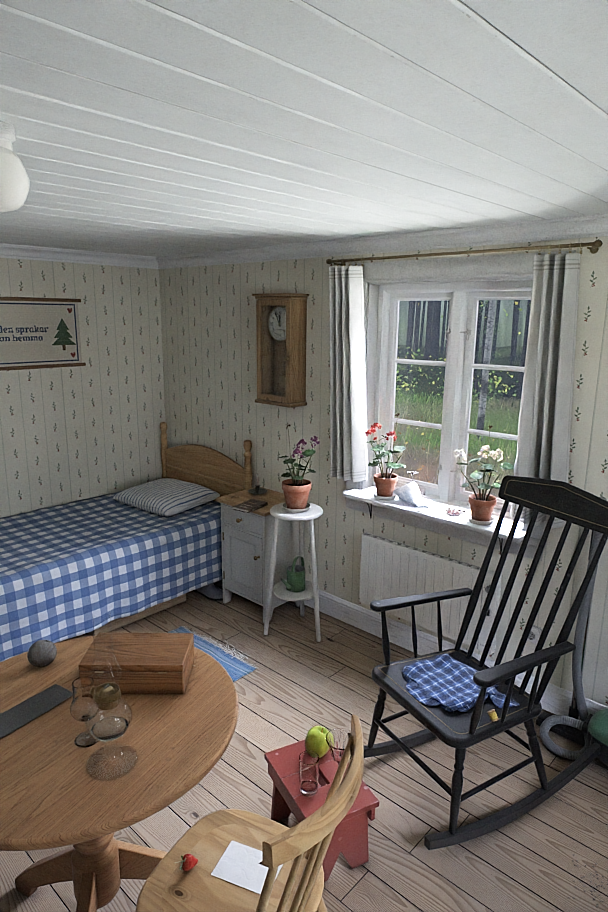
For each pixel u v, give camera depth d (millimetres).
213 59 919
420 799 2251
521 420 2513
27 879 1833
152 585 3402
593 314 2375
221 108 1135
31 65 950
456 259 2706
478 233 2601
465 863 1990
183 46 875
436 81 994
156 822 2136
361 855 1970
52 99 1104
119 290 4042
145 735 1484
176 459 4357
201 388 4126
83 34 846
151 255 4026
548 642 2723
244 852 1505
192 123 1230
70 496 4024
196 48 881
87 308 3899
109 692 1341
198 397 4165
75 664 1780
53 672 1739
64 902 1844
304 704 2792
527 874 1952
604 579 2511
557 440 2446
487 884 1917
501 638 2881
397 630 3287
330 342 3117
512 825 2140
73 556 3080
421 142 1346
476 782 2335
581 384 2448
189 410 4258
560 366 2365
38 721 1530
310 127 1244
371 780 2340
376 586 3257
